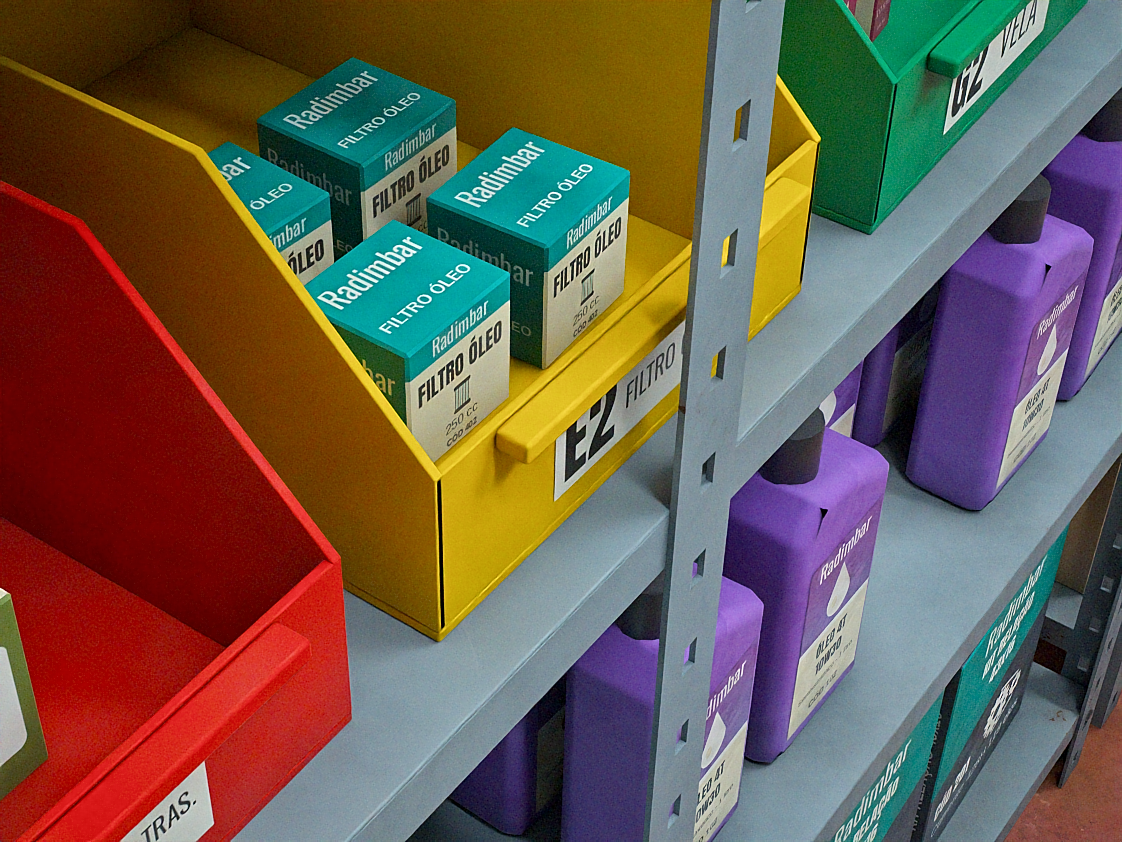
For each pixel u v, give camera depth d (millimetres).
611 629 939
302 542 592
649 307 684
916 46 950
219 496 605
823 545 1032
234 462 589
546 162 765
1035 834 1741
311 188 749
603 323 676
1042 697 1727
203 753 541
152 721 543
